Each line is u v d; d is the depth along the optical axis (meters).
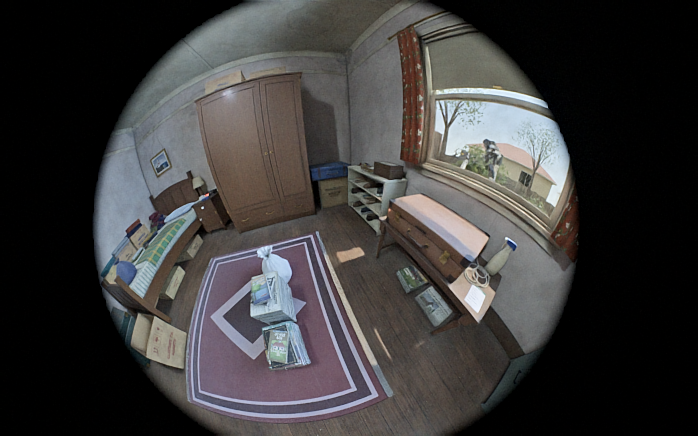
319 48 0.773
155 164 0.710
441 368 0.329
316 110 1.548
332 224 1.695
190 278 0.908
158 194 0.994
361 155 1.865
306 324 0.724
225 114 0.750
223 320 0.646
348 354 0.549
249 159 1.154
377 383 0.369
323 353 0.559
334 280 1.029
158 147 0.628
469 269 0.474
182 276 0.883
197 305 0.676
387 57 0.574
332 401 0.293
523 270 0.231
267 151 1.186
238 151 1.051
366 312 0.784
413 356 0.466
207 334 0.499
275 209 1.633
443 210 0.676
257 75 0.690
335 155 2.103
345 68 1.168
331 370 0.466
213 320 0.617
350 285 0.981
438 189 0.862
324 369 0.471
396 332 0.630
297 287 0.974
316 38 0.549
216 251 1.320
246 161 1.151
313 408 0.247
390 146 1.231
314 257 1.244
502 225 0.398
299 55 0.848
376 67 0.772
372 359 0.508
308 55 0.883
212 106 0.618
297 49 0.727
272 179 1.387
